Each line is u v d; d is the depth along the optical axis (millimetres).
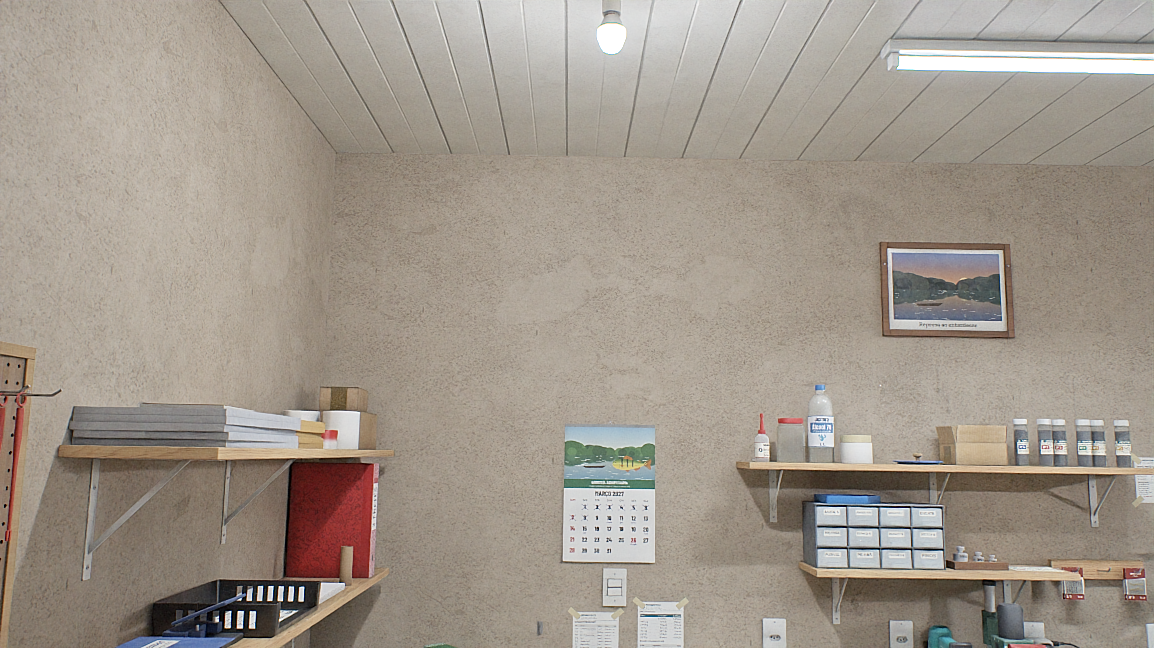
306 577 2585
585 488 2936
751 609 2893
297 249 2677
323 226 2952
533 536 2919
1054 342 3020
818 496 2851
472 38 2224
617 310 3023
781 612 2893
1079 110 2622
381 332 3007
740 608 2893
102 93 1557
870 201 3081
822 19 2100
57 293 1430
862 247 3059
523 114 2719
